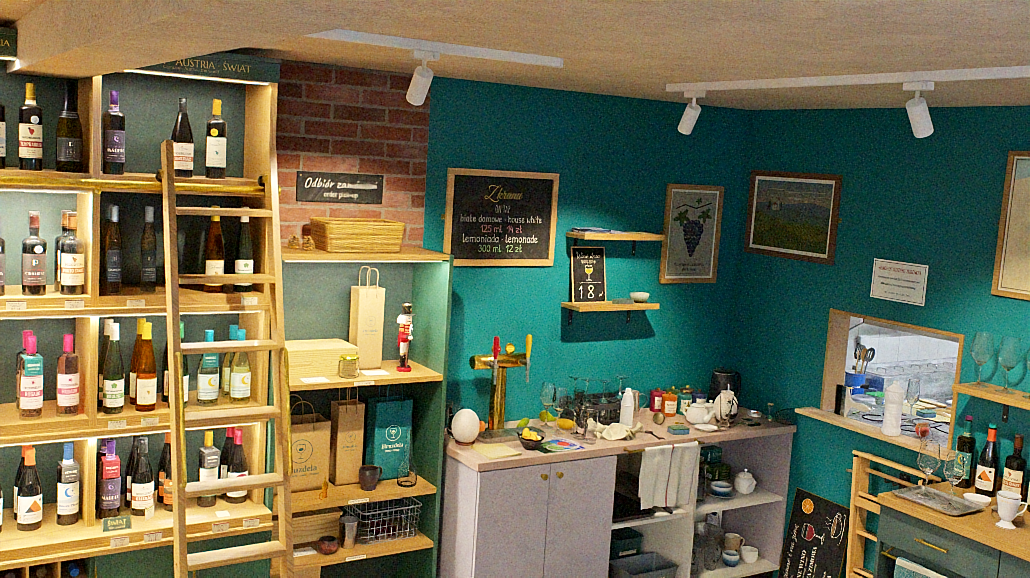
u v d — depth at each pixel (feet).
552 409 17.069
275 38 6.127
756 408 18.438
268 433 13.322
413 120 14.990
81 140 11.865
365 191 14.695
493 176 15.823
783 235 17.804
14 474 12.768
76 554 11.846
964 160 14.872
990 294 14.546
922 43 8.457
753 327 18.479
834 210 16.802
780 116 17.881
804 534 17.336
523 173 16.060
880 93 13.457
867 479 16.192
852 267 16.585
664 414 17.606
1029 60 9.189
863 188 16.387
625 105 17.015
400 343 14.632
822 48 9.141
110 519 12.233
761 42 8.968
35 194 12.460
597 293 17.031
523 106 15.973
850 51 9.242
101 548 12.027
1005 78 10.788
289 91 13.956
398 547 14.513
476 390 16.224
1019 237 14.143
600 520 15.550
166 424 12.558
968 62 9.576
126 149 12.935
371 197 14.756
